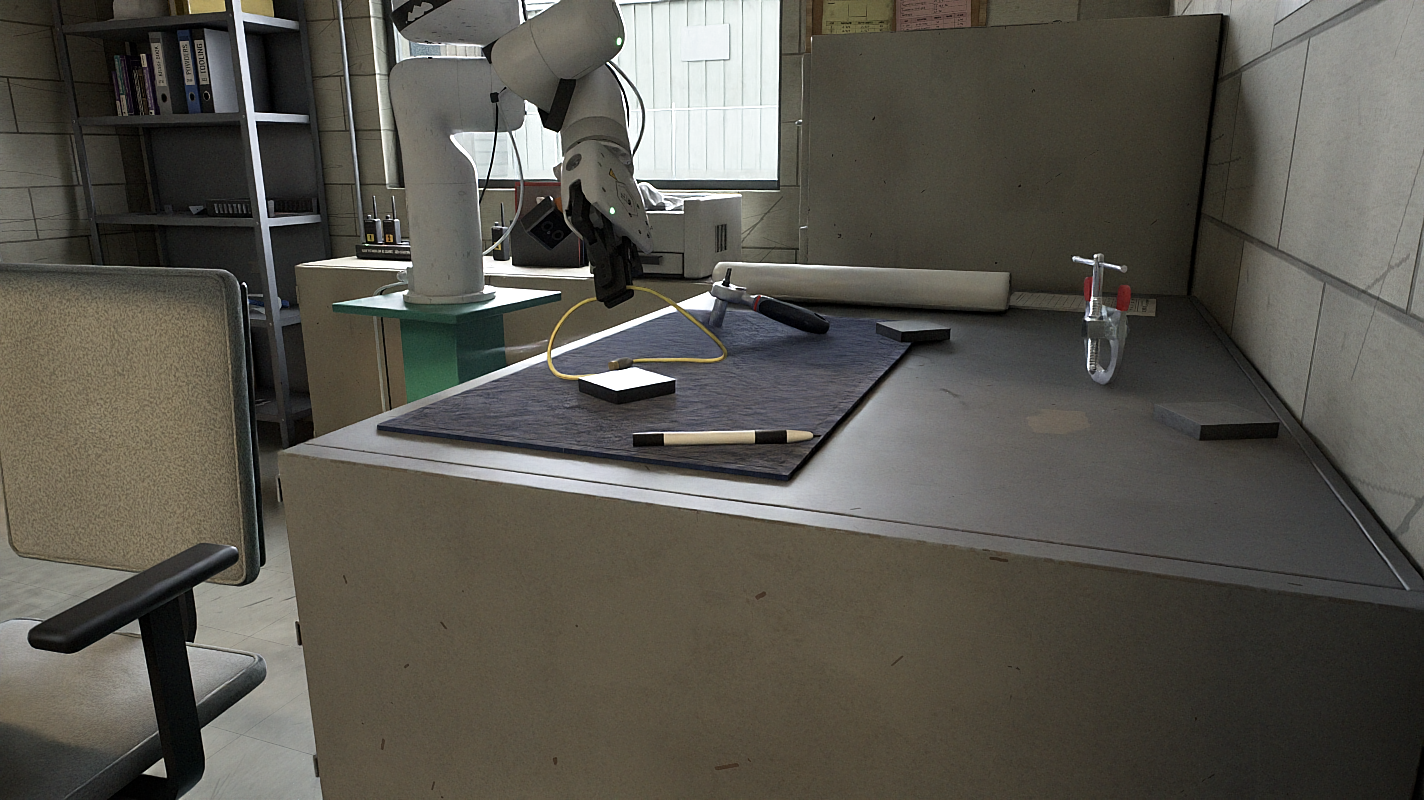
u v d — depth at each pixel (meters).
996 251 1.623
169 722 1.047
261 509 1.291
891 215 1.674
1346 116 0.719
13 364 1.294
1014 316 1.258
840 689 0.571
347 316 3.185
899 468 0.652
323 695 0.745
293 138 3.704
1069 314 1.270
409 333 1.268
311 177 3.718
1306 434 0.724
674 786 0.637
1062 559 0.503
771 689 0.589
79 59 3.755
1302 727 0.477
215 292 1.191
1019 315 1.265
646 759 0.640
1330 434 0.683
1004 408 0.803
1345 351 0.666
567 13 0.925
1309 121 0.836
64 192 3.746
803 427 0.735
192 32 3.386
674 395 0.836
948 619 0.534
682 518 0.582
